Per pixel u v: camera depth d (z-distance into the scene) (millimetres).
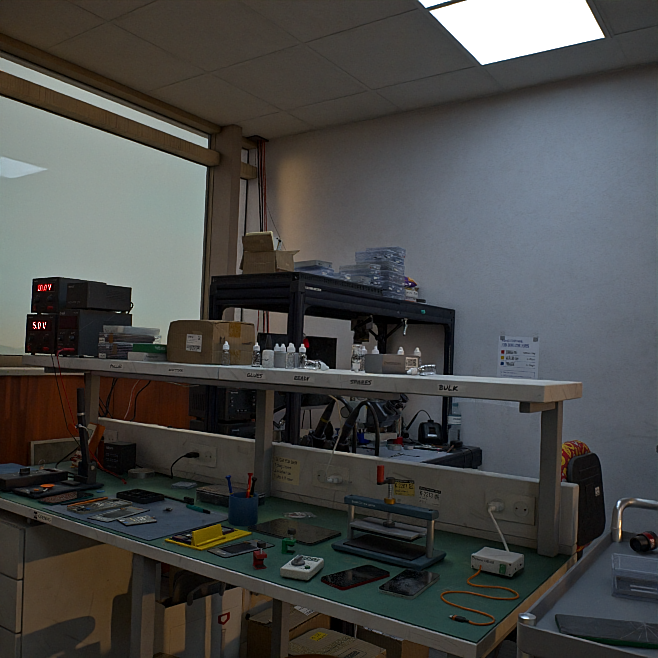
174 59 3100
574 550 1488
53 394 2899
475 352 3371
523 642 903
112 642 2031
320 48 2939
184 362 1971
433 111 3576
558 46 2808
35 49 3003
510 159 3309
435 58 2995
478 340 3364
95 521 1611
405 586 1223
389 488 1445
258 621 2109
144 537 1494
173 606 1942
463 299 3423
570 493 1479
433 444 3273
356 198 3842
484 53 2907
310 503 1903
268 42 2898
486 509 1588
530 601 1223
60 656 1880
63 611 1889
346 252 3865
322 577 1258
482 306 3361
